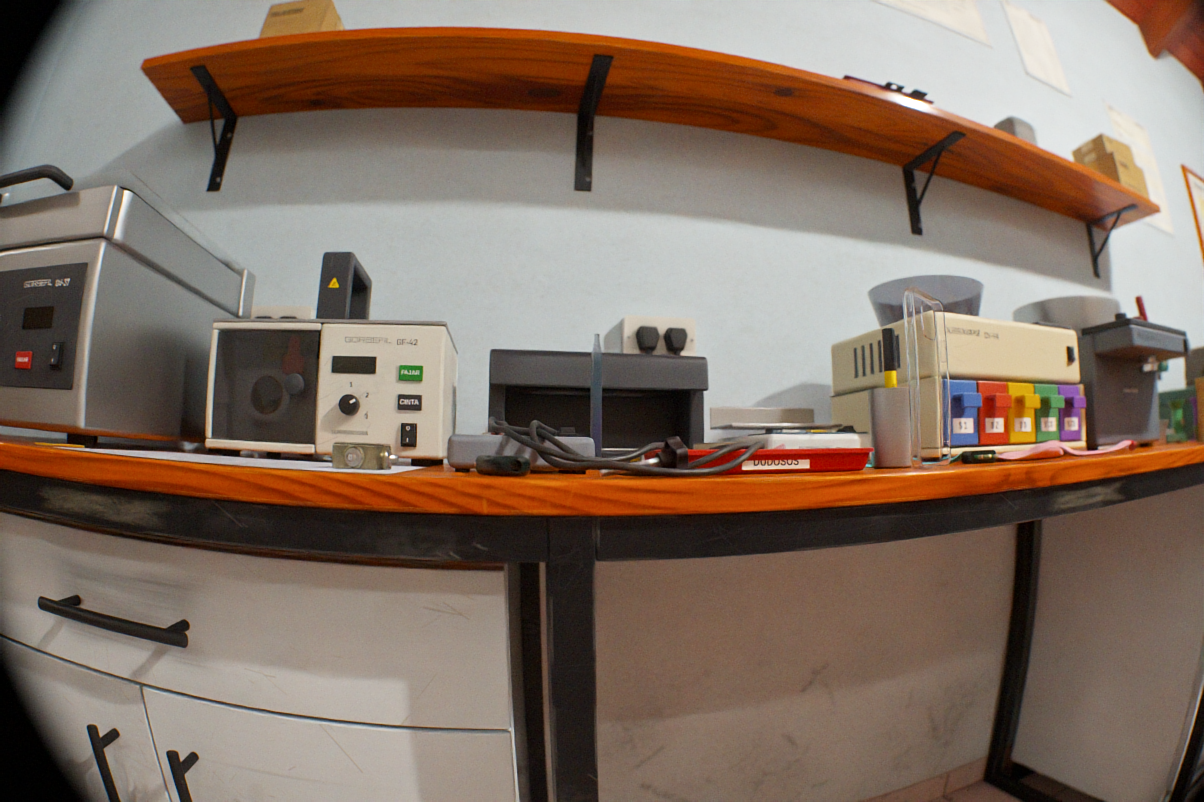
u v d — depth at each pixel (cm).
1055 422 74.6
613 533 38.9
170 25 87.9
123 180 84.1
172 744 33.8
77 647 32.5
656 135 107.6
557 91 96.7
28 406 35.2
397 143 97.3
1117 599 88.4
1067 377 77.0
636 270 103.9
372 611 39.8
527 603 90.5
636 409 86.1
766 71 89.5
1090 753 83.9
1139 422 82.1
